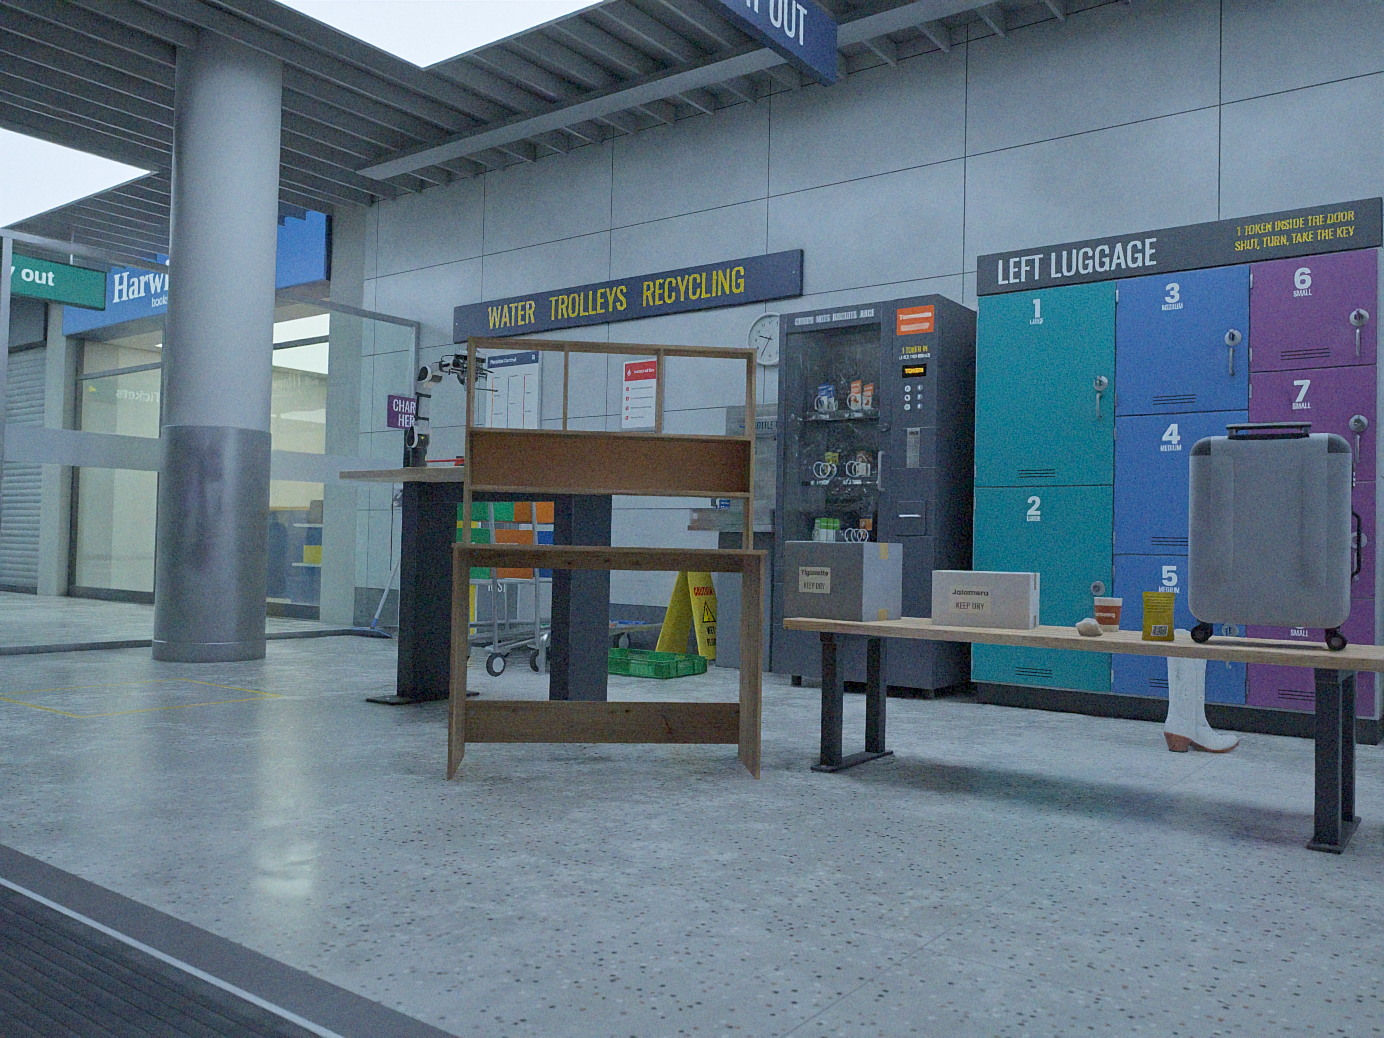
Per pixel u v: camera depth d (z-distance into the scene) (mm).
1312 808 2959
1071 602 4604
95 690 4668
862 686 5423
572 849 2394
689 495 3395
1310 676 4070
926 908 2051
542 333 7413
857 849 2447
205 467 5816
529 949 1797
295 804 2742
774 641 5379
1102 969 1767
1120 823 2743
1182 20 5028
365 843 2404
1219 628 4261
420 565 4580
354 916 1935
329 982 1644
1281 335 4167
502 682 5254
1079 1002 1634
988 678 4808
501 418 7596
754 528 5853
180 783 2946
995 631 3027
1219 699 4252
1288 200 4742
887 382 5062
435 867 2238
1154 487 4422
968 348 5201
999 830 2645
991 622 3164
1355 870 2371
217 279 5857
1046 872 2302
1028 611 3122
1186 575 4339
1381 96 4549
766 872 2256
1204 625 2766
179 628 5791
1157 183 5069
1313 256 4113
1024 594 3128
